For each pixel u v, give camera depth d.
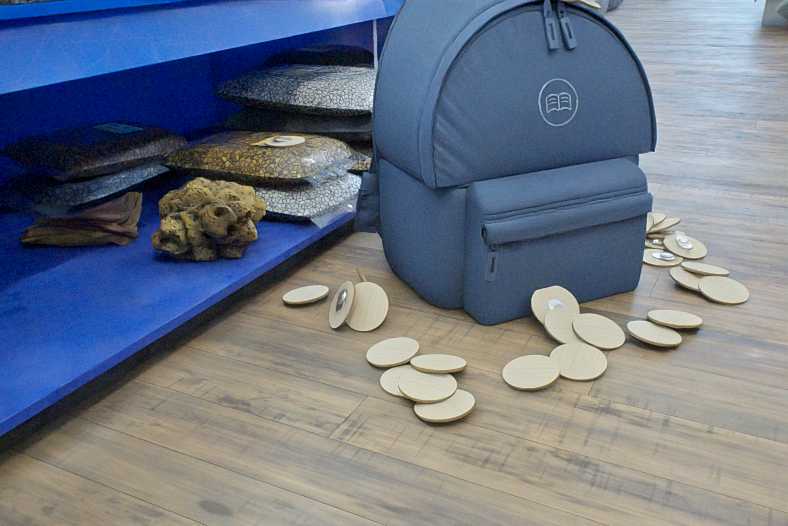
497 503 0.577
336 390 0.726
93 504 0.589
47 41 0.758
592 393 0.711
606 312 0.862
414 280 0.895
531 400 0.703
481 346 0.797
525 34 0.808
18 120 1.193
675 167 1.383
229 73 1.615
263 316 0.875
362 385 0.733
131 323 0.766
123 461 0.636
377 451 0.638
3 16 0.709
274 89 1.213
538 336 0.822
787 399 0.696
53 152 1.076
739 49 2.689
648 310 0.864
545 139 0.827
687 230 1.092
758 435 0.647
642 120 0.888
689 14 3.838
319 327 0.846
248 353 0.797
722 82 2.130
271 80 1.228
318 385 0.735
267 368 0.775
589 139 0.854
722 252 1.014
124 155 1.129
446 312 0.872
